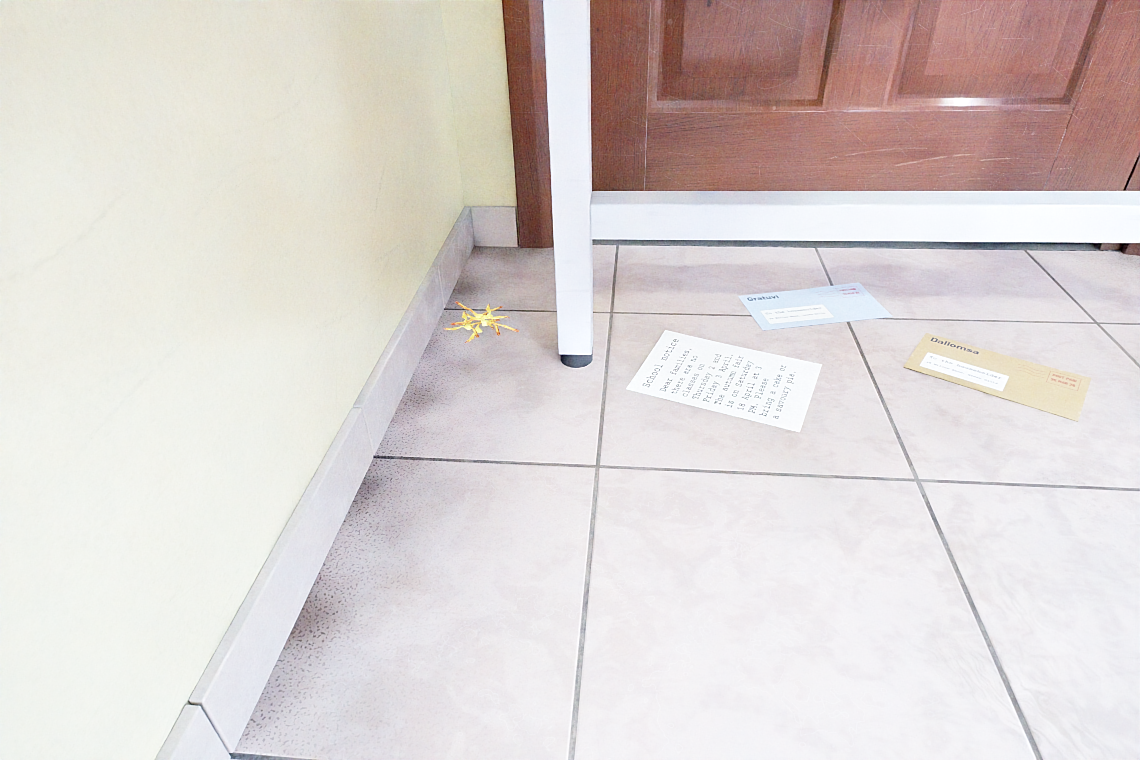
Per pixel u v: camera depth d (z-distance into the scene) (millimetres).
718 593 626
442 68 1050
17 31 338
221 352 513
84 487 389
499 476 758
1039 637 581
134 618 431
